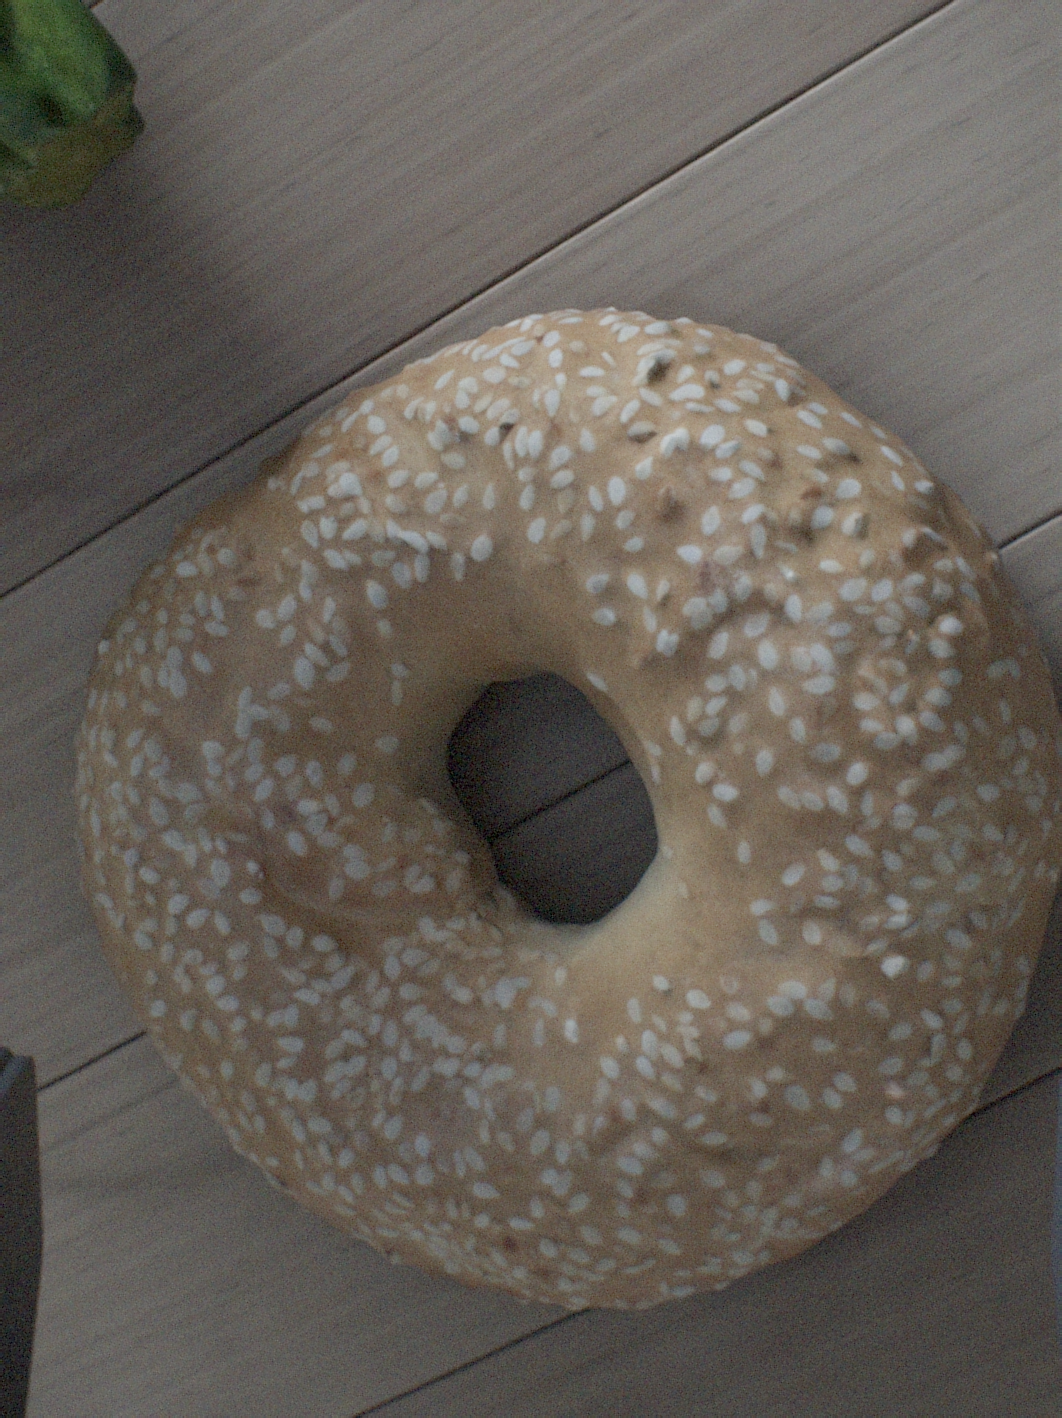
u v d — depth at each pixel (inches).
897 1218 10.17
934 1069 9.20
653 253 10.19
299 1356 10.81
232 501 10.00
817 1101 9.19
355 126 10.45
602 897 10.39
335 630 9.65
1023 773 9.19
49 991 10.98
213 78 10.58
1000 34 9.83
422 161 10.39
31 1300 5.67
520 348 9.61
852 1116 9.21
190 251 10.64
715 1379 10.39
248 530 9.85
